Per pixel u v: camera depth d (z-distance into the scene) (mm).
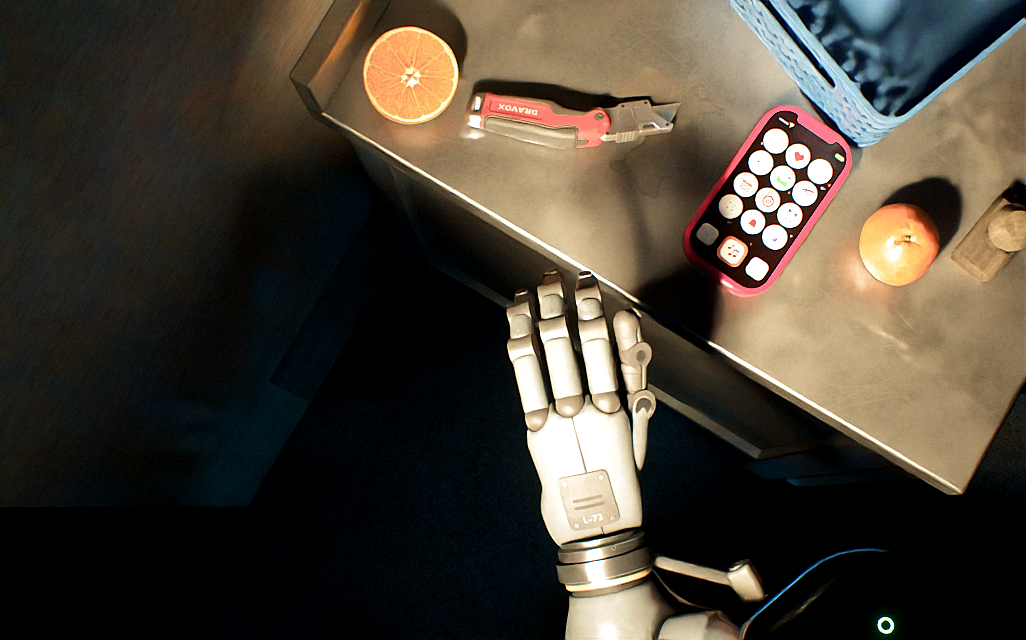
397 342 2109
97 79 860
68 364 1074
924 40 1269
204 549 2077
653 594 1081
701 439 2099
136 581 2072
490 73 1270
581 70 1271
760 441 1852
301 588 2073
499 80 1269
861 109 1166
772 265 1235
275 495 2086
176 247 1157
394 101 1234
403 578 2076
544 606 2074
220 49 1016
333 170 1493
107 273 1046
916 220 1210
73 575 2072
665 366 1708
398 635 2068
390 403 2100
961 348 1250
